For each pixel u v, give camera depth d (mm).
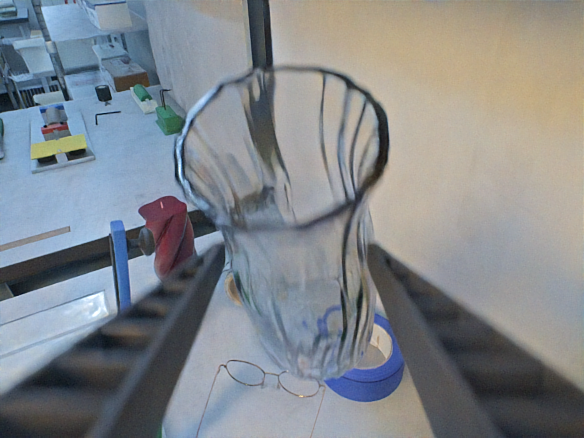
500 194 383
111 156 1171
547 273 363
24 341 637
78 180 1061
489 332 93
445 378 78
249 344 615
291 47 650
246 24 790
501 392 81
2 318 679
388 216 550
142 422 77
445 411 78
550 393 78
